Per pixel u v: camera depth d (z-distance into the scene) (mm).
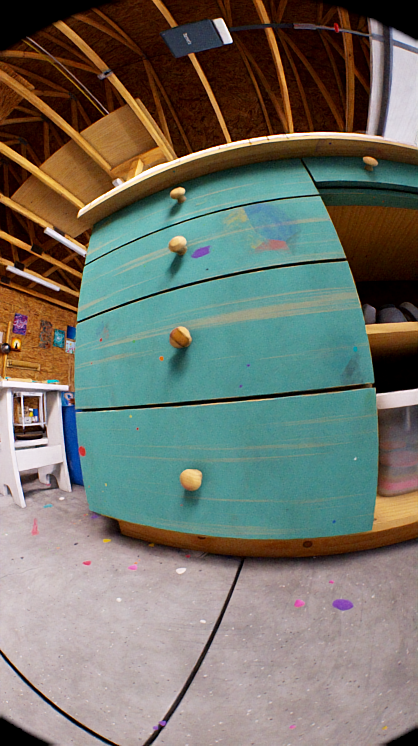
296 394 324
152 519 361
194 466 343
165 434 360
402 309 415
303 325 307
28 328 3461
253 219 338
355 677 63
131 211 432
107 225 453
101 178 1585
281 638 164
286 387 310
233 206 352
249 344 329
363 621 149
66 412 848
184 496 345
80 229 2287
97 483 403
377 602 173
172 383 362
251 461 317
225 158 336
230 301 342
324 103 1207
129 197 417
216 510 328
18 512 479
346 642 125
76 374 435
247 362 328
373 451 266
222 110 1581
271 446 311
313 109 1353
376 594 190
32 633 107
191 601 258
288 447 304
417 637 74
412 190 248
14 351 3154
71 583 256
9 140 1048
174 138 1991
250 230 339
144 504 367
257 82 1099
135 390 383
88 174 1470
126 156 1390
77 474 833
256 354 325
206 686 93
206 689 89
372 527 253
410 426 753
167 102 1391
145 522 365
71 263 3914
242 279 338
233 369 334
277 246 324
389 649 81
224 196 359
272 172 332
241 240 343
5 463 552
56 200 1652
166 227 395
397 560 244
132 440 380
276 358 316
